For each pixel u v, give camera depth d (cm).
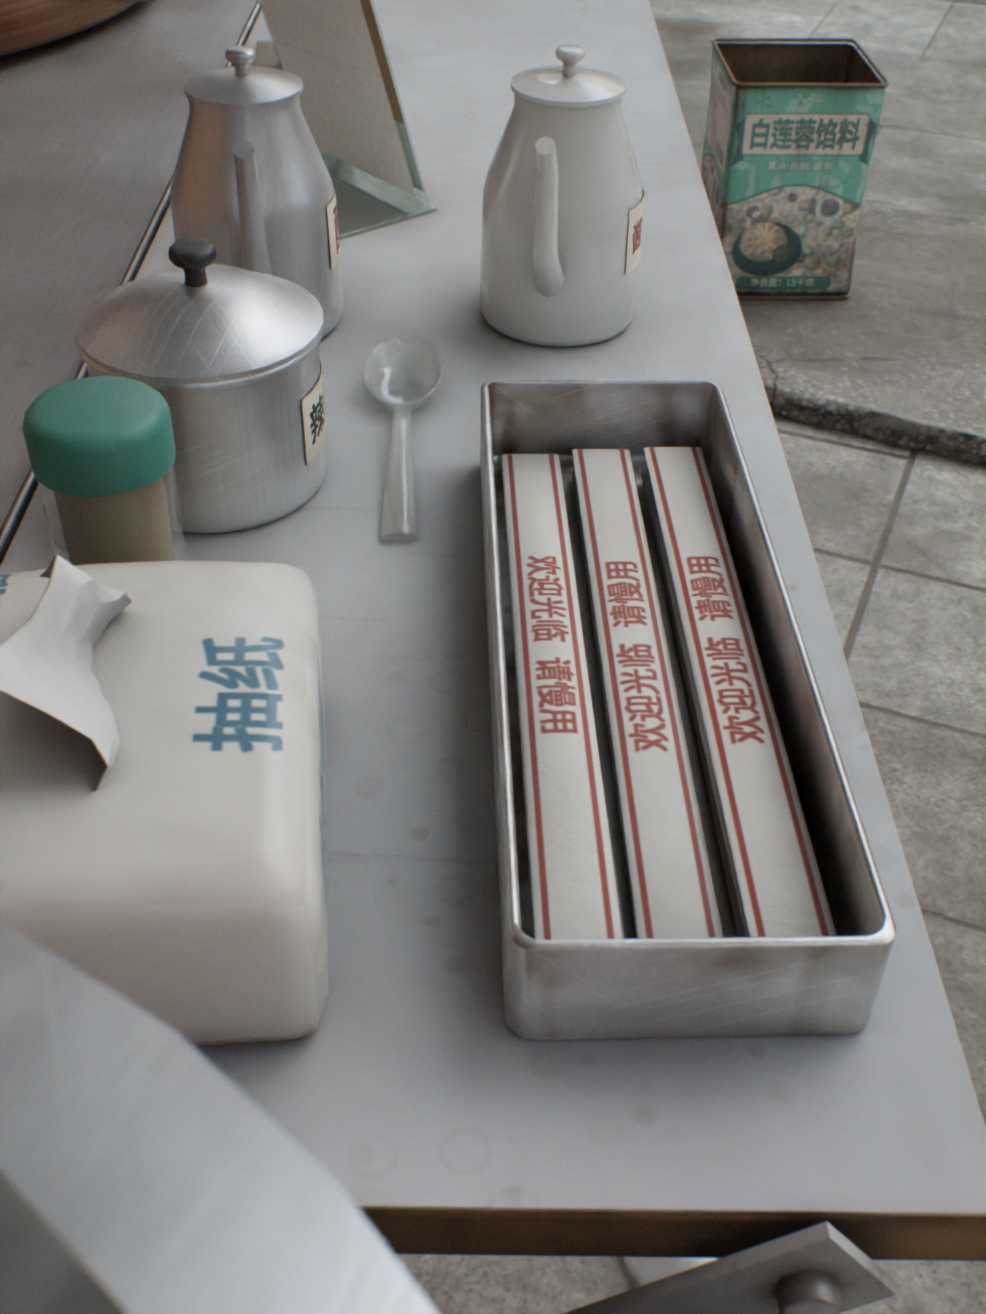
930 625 171.7
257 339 46.4
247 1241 10.4
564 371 59.2
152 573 38.1
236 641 35.7
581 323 60.0
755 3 385.8
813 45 227.6
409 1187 30.4
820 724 37.1
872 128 214.0
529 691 41.1
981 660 166.7
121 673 34.4
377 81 67.1
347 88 69.9
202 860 30.3
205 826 30.9
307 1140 31.3
